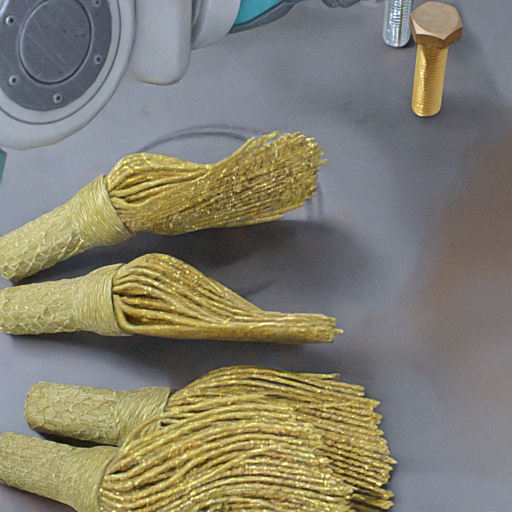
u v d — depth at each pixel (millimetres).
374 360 503
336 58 588
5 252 511
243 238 535
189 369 502
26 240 510
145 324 479
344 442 476
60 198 546
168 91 578
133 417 464
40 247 509
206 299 473
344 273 525
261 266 527
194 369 502
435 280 522
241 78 582
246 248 532
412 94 576
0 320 498
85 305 482
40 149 561
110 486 436
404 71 583
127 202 505
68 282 494
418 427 488
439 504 471
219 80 581
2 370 502
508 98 574
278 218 538
